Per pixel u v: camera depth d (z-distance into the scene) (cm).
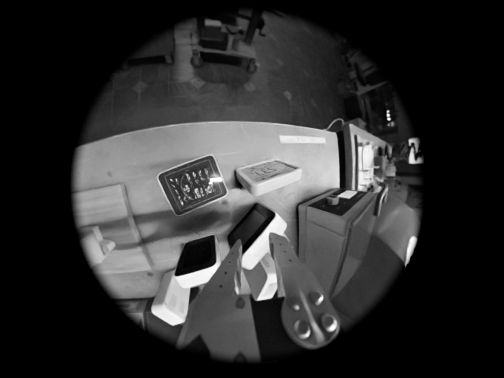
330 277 17.2
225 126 17.6
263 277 14.6
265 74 100.0
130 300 12.6
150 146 13.7
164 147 14.5
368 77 110.6
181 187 13.3
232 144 18.5
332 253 16.7
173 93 72.0
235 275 5.6
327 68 142.8
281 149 22.3
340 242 15.0
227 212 19.5
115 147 11.4
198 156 16.7
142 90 61.2
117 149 11.6
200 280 10.8
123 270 11.9
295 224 26.6
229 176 18.9
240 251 8.7
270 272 14.7
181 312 11.3
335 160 31.0
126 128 61.8
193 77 75.4
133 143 12.5
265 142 20.8
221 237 19.6
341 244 14.9
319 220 19.2
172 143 14.9
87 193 9.2
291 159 23.6
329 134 28.6
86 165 9.5
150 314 11.9
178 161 15.6
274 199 23.0
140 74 57.0
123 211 11.9
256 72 95.9
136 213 13.7
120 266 11.7
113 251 11.3
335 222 15.8
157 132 13.8
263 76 99.5
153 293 15.1
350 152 31.3
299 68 117.1
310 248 22.7
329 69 145.4
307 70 123.1
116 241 11.5
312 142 25.7
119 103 55.3
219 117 89.9
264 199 22.1
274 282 14.3
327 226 17.5
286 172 14.0
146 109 65.9
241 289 23.0
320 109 138.6
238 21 76.3
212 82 82.4
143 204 14.1
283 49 104.1
